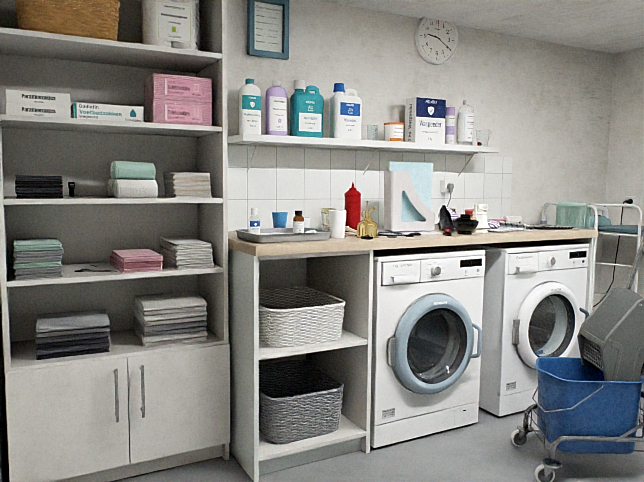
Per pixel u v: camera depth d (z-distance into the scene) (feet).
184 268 7.374
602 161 12.885
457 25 10.577
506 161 11.445
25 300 7.515
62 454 6.726
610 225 12.421
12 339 7.485
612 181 12.888
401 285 8.039
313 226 9.499
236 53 8.631
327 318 7.670
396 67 10.023
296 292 8.973
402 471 7.548
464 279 8.592
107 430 6.947
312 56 9.234
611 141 12.873
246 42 8.689
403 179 8.825
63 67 7.477
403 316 8.050
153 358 7.134
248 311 7.183
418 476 7.424
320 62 9.312
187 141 8.336
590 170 12.719
